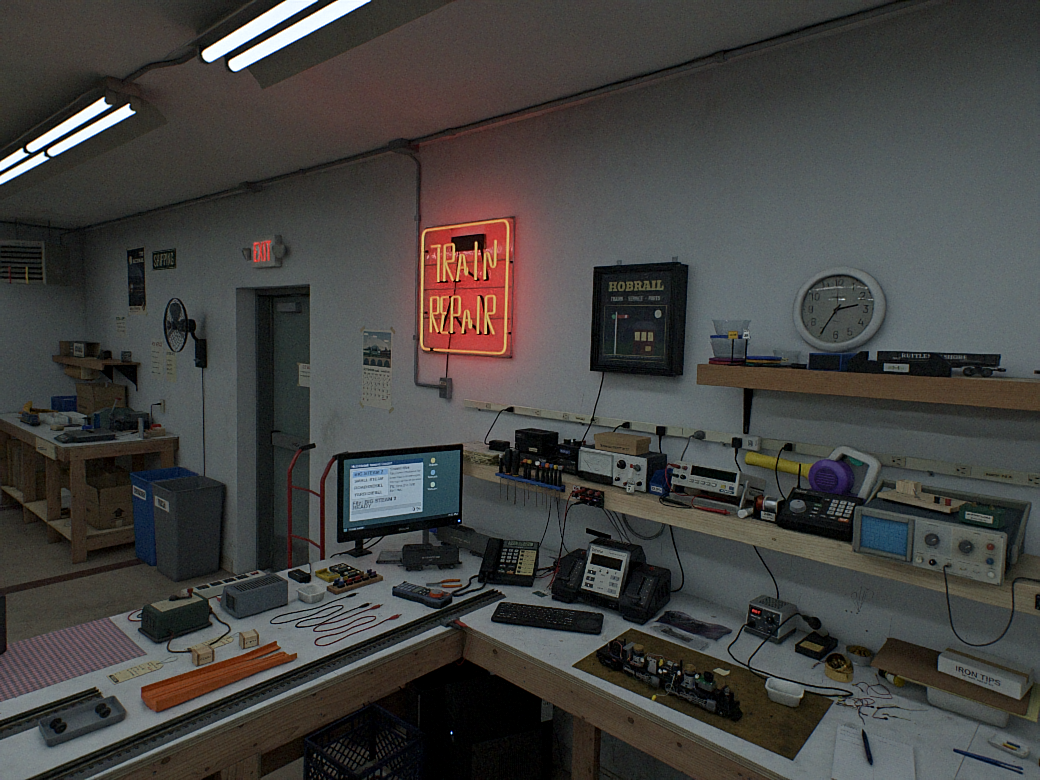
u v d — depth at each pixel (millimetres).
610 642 1879
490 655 2063
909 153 1914
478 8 1915
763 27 1995
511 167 2944
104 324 6762
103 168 4098
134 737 1518
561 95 2584
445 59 2275
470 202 3130
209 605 2203
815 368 1873
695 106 2345
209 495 4908
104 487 5766
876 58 1962
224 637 2014
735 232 2263
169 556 4835
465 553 2810
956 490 1777
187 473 5420
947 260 1862
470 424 3194
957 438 1863
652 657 1949
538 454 2610
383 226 3593
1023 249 1752
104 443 5218
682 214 2393
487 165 3044
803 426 2138
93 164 4004
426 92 2593
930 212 1885
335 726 2676
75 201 5281
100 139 3153
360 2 1701
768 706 1716
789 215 2141
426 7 1693
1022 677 1687
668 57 2215
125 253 6269
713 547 2366
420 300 3409
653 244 2478
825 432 2094
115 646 1953
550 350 2836
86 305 7120
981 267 1812
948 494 1785
